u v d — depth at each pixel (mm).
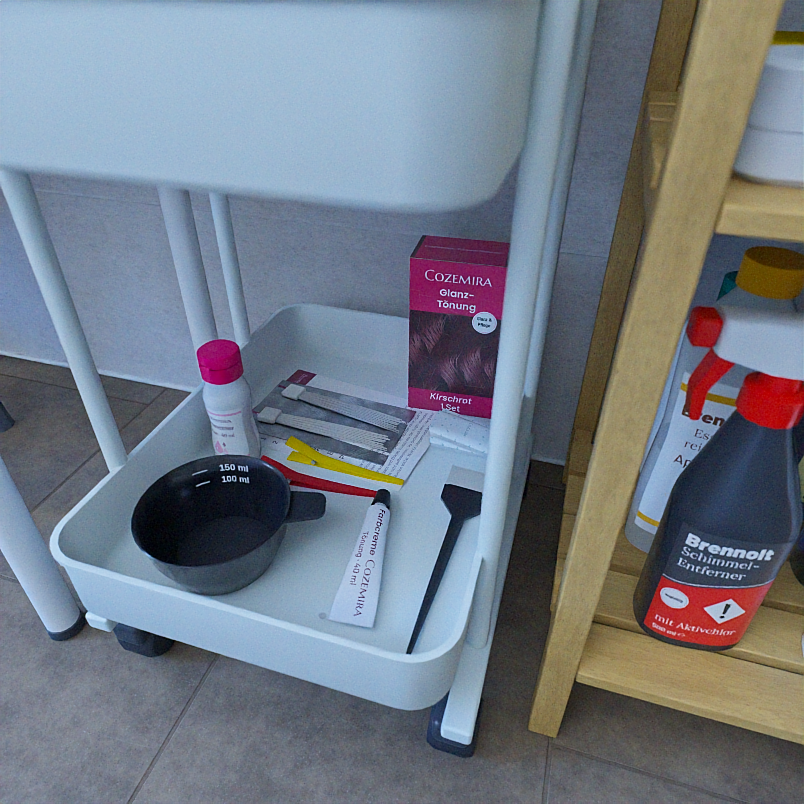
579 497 583
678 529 403
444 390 618
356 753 488
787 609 492
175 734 500
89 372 426
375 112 182
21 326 931
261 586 460
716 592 414
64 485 735
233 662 551
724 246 572
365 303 725
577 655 428
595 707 519
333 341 718
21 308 908
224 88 191
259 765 481
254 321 790
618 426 312
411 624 434
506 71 186
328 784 470
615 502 341
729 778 475
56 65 204
